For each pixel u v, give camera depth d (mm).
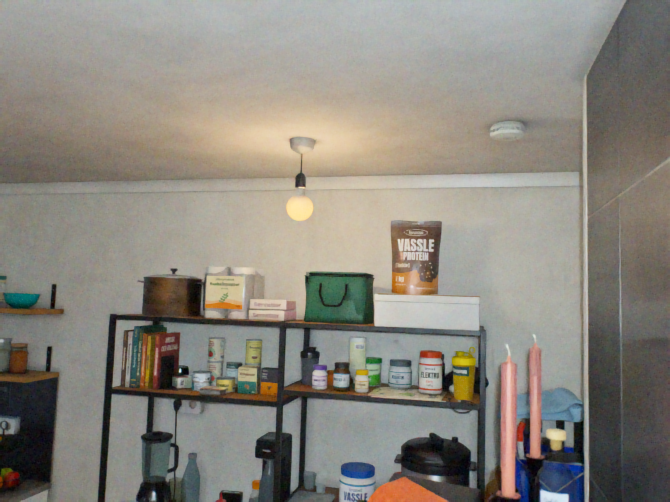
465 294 2500
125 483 2805
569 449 2326
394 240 2375
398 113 1741
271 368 2430
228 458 2691
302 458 2568
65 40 1307
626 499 996
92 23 1220
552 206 2447
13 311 2779
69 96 1684
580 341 2372
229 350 2739
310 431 2609
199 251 2823
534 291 2433
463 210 2535
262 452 2381
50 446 2913
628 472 986
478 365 2424
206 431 2729
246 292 2447
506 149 2105
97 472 2847
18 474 2790
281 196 2746
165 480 2600
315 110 1738
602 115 1212
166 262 2861
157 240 2884
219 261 2793
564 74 1407
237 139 2089
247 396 2362
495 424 2422
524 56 1313
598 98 1252
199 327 2786
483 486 2046
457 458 2126
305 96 1620
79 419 2898
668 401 794
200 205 2845
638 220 946
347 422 2572
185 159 2426
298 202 2010
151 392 2392
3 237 3110
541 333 2411
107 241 2953
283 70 1439
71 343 2949
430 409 2491
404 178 2595
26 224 3082
